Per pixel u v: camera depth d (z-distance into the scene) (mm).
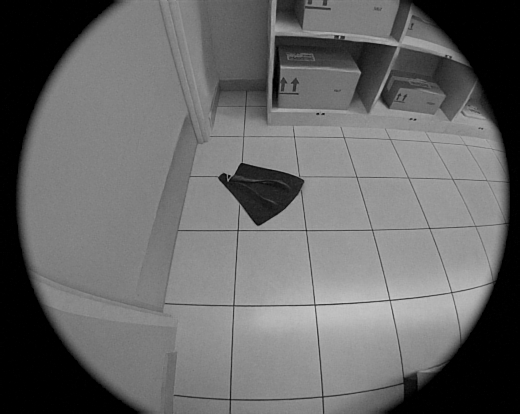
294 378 644
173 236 859
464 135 1320
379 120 1261
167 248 799
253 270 839
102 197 449
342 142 1236
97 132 425
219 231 926
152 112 672
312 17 834
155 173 707
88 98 389
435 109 1230
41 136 284
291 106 1225
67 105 335
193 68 900
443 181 1096
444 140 1284
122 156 522
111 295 465
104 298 440
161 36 688
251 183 1046
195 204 998
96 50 388
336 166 1135
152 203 688
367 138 1261
